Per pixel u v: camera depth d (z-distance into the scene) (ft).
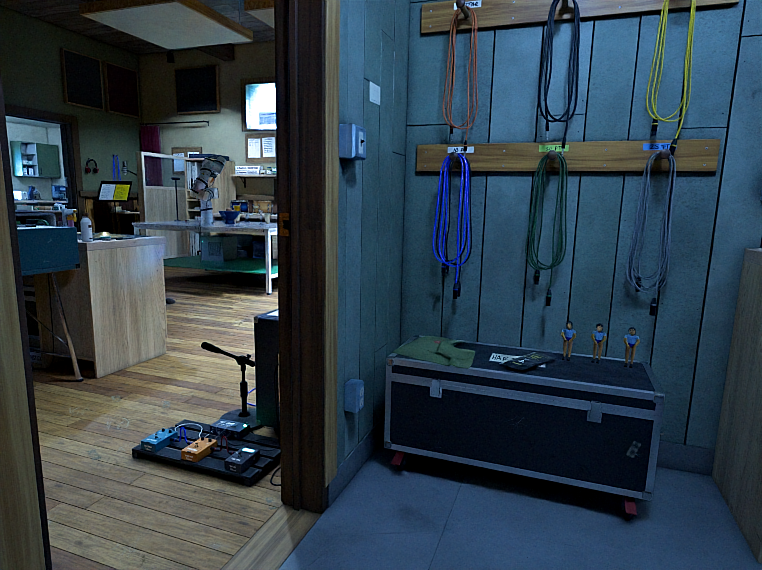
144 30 17.626
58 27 22.298
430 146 7.000
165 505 5.586
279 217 5.096
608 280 6.534
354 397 5.761
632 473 5.334
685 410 6.456
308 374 5.270
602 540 5.159
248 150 24.975
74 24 22.025
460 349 6.436
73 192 23.741
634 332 5.916
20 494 2.281
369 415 6.668
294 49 4.710
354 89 5.391
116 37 23.700
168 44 19.178
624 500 5.425
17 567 2.295
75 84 23.074
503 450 5.794
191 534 5.114
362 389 5.844
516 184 6.749
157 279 10.638
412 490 5.982
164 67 26.012
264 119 30.734
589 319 6.690
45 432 7.242
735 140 5.822
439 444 6.063
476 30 6.419
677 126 6.001
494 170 6.750
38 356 10.166
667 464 6.604
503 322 7.099
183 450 6.285
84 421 7.622
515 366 5.819
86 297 9.221
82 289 9.225
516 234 6.850
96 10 15.979
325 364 5.232
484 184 6.893
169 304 16.096
